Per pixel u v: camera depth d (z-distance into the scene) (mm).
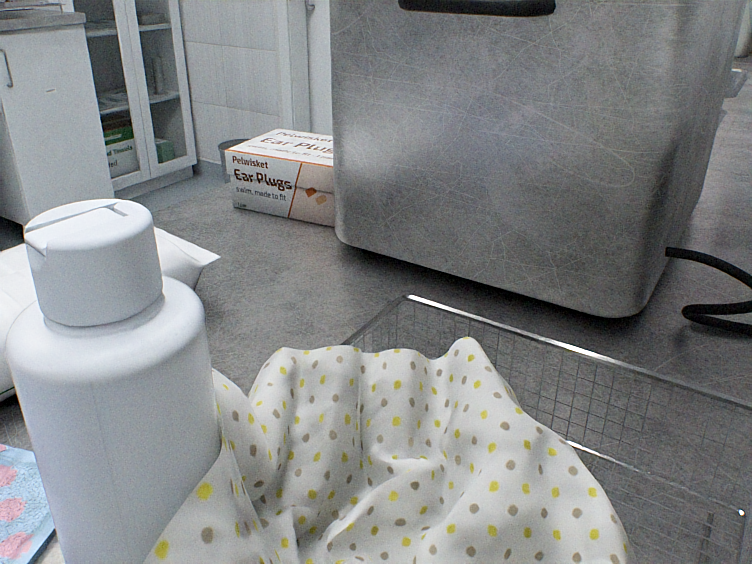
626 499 314
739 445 348
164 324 157
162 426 157
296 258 560
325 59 3148
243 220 638
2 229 3043
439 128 459
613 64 378
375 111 485
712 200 692
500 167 443
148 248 154
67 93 2776
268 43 3135
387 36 456
